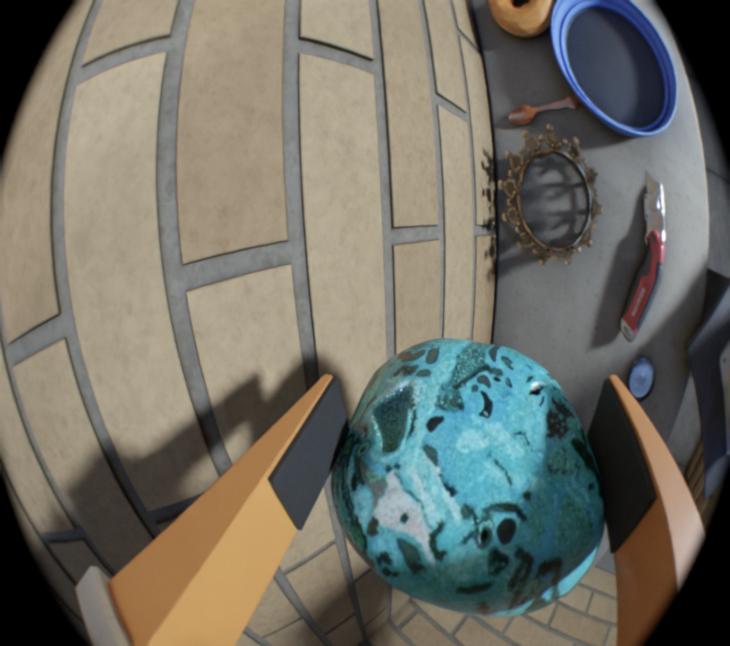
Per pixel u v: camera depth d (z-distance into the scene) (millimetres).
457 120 222
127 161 69
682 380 94
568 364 251
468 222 259
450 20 193
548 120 205
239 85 98
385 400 69
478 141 255
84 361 65
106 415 75
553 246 247
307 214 142
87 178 53
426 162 200
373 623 339
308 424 56
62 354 53
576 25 111
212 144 98
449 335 266
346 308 172
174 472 106
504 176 281
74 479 52
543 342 280
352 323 177
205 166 99
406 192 189
